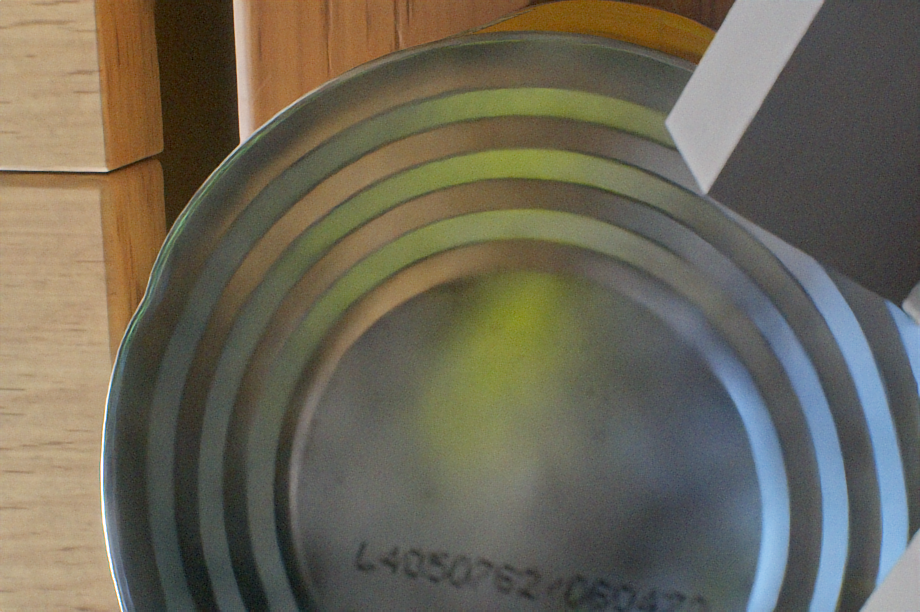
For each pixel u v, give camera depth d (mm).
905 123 58
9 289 276
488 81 112
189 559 126
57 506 285
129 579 127
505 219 114
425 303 117
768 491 116
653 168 111
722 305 113
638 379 115
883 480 114
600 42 109
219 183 118
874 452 113
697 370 114
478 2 210
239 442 122
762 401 114
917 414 112
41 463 283
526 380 117
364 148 115
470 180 114
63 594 289
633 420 116
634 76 110
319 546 123
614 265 114
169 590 126
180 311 120
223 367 121
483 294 116
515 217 114
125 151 274
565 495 118
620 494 117
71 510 285
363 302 118
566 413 117
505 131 113
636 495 117
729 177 59
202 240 119
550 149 112
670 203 112
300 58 216
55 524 286
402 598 123
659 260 113
